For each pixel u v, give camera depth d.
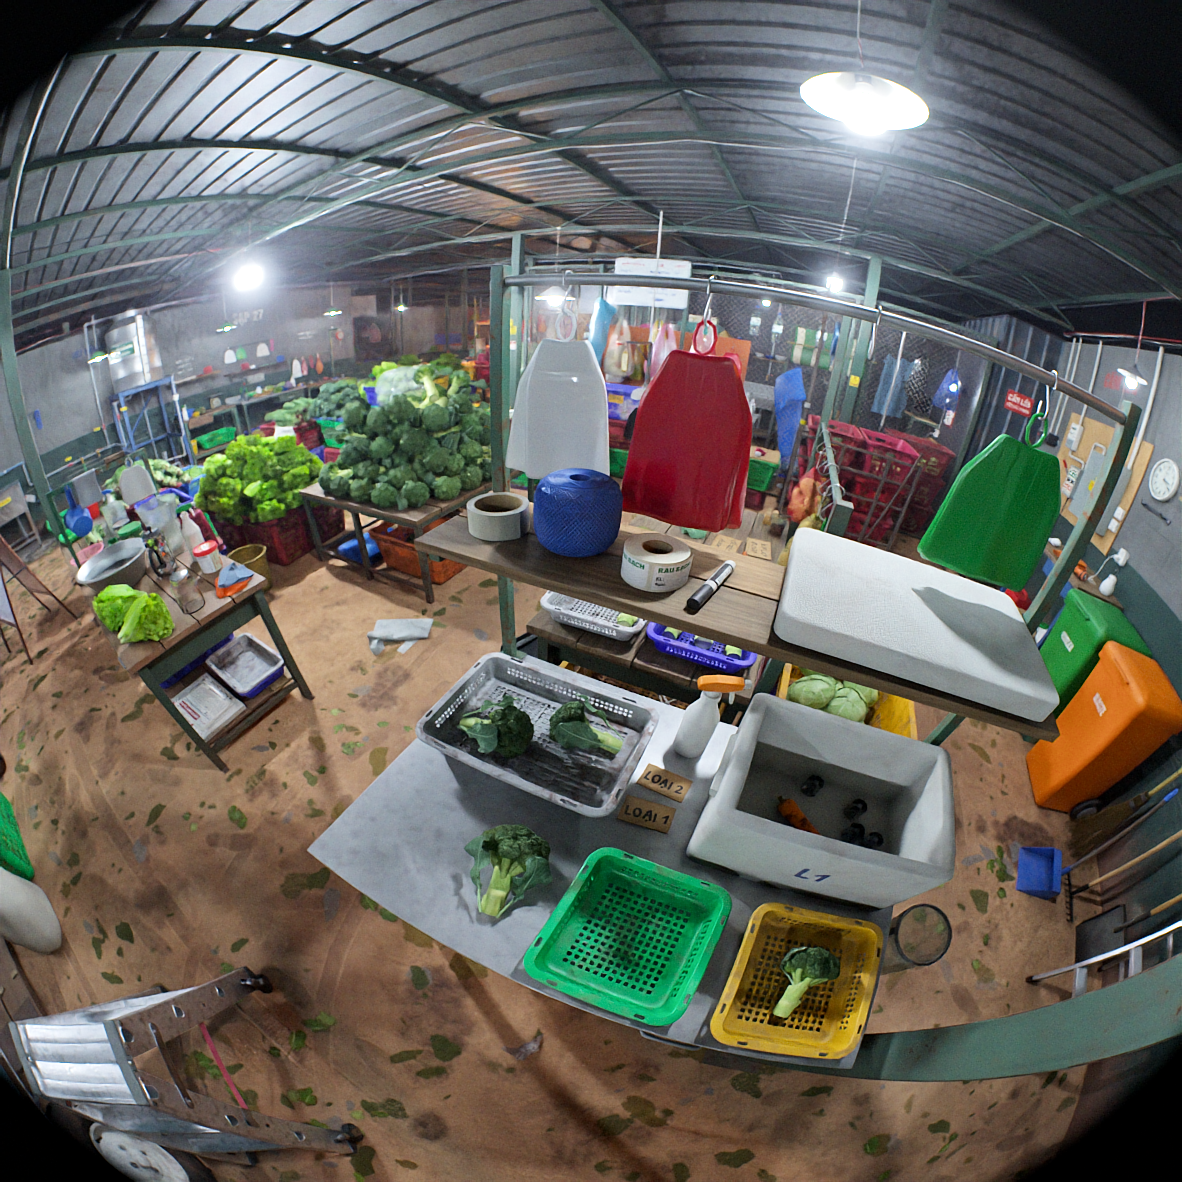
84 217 0.904
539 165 2.402
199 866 1.092
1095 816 1.031
